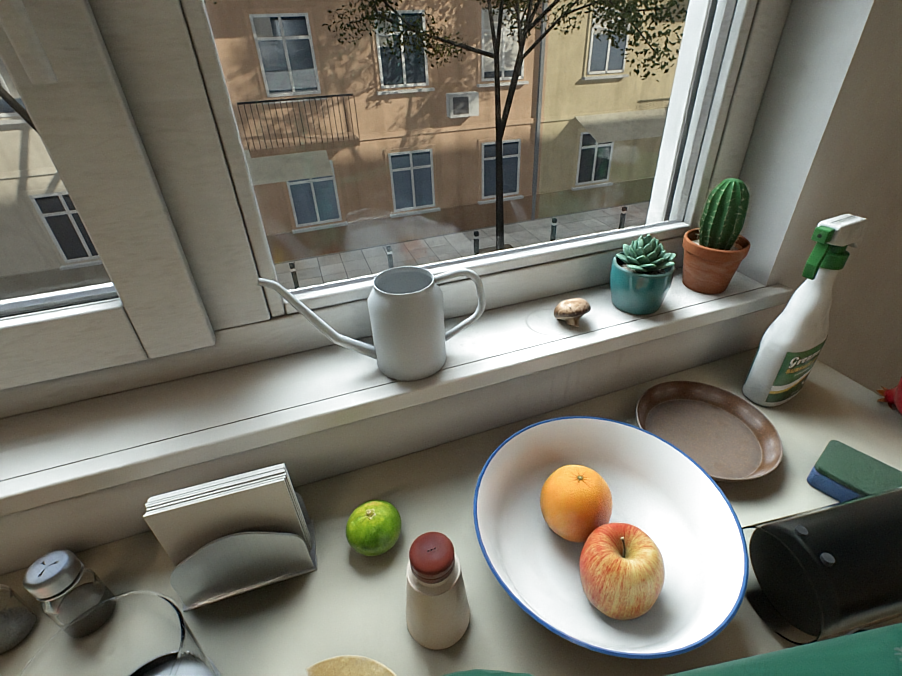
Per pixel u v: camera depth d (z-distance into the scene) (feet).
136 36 1.258
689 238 2.297
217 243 1.602
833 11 1.784
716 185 2.282
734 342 2.455
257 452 1.710
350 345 1.738
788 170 2.073
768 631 1.370
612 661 1.318
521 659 1.329
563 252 2.168
